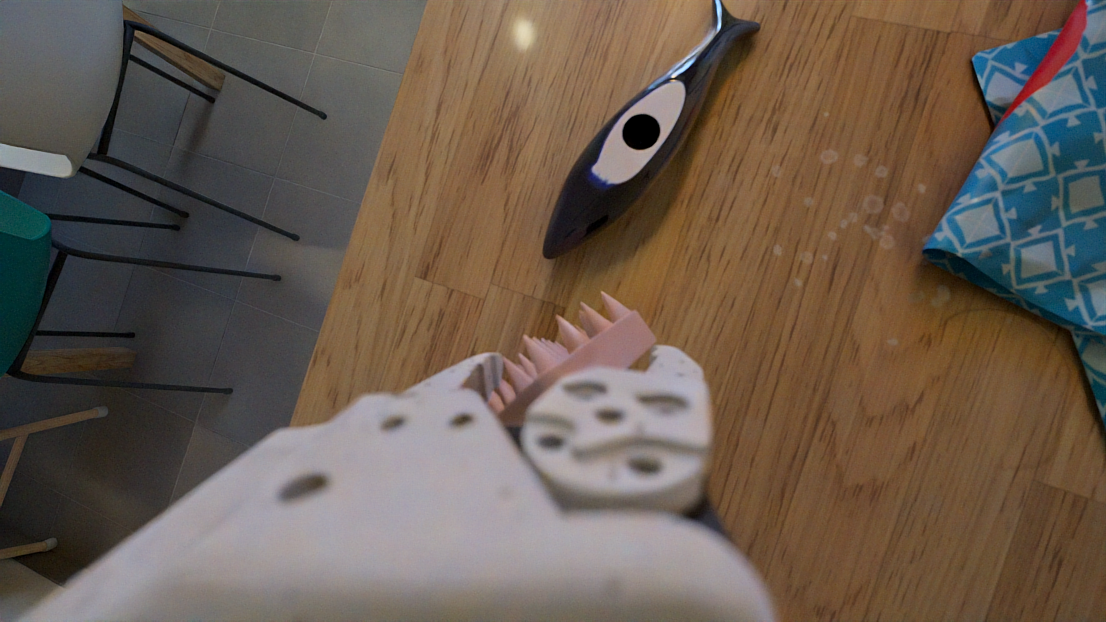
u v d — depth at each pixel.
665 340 0.176
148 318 1.319
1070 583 0.148
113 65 0.770
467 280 0.192
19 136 0.666
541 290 0.186
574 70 0.188
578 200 0.162
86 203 1.382
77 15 0.692
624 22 0.185
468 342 0.190
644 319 0.178
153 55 1.363
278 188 1.260
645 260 0.179
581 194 0.162
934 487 0.157
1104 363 0.147
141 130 1.357
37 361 1.086
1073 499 0.149
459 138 0.196
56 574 1.268
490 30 0.195
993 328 0.156
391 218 0.200
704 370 0.173
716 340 0.172
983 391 0.156
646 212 0.179
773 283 0.170
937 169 0.161
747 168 0.173
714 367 0.172
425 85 0.200
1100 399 0.147
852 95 0.168
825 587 0.161
